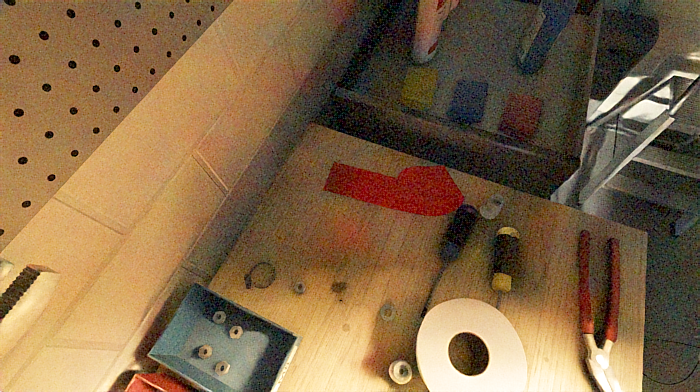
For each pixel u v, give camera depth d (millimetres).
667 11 1236
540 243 567
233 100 485
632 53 1183
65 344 363
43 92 245
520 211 595
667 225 1496
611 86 1311
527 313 516
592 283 533
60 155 271
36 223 292
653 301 1353
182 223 472
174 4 320
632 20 1162
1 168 237
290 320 526
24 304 244
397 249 572
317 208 615
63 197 307
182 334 499
